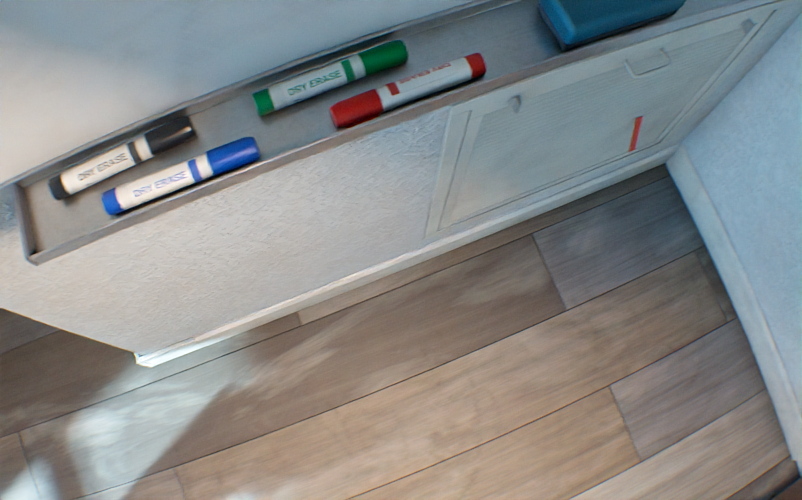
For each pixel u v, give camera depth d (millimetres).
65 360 1311
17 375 1297
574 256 1390
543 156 1042
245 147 461
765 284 1230
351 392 1306
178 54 419
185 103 475
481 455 1273
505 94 735
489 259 1386
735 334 1343
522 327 1346
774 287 1200
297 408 1296
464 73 483
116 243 695
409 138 758
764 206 1154
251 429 1282
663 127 1180
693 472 1259
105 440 1266
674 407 1299
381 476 1260
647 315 1355
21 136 417
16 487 1225
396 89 475
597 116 959
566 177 1232
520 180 1129
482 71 487
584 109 903
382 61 485
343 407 1298
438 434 1285
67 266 693
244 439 1276
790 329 1181
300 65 489
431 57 504
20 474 1234
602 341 1339
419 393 1308
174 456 1262
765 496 1237
